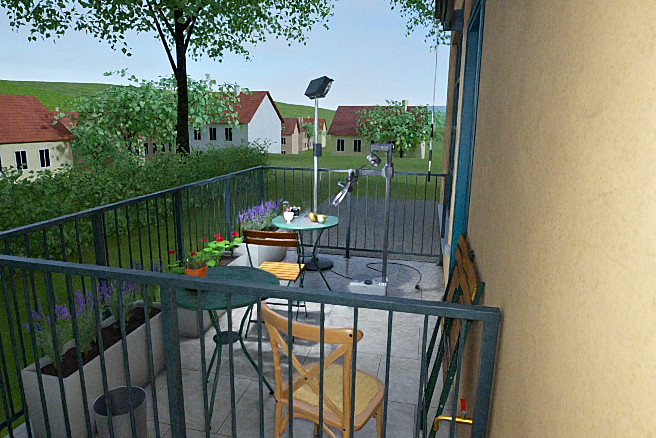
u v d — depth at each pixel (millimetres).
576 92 736
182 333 3200
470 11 3164
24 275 1653
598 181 619
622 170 543
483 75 2127
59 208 5161
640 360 466
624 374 500
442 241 4697
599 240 602
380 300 1325
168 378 1571
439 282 4383
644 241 477
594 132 645
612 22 597
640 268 481
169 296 1496
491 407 1332
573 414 651
